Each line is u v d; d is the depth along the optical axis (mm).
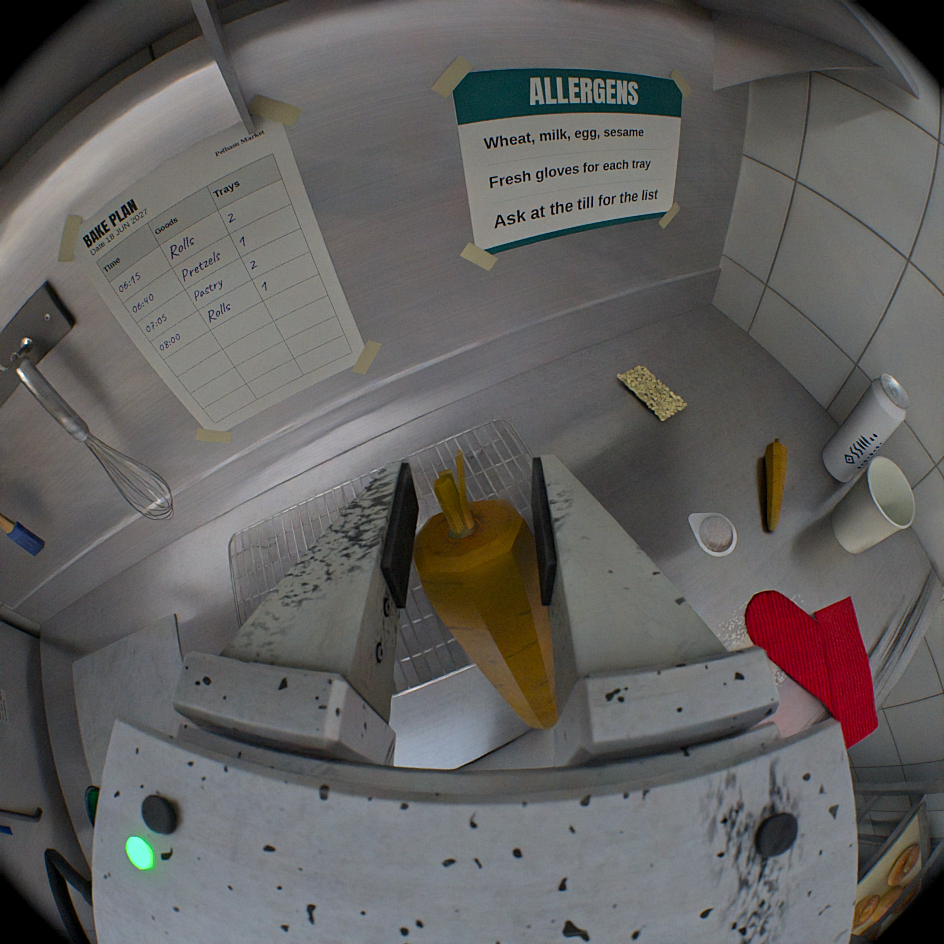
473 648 111
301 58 167
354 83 205
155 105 135
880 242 254
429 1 153
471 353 500
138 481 399
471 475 474
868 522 313
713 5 137
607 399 529
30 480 289
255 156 221
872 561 348
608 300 522
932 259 183
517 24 190
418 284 400
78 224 167
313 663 58
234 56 137
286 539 477
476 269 414
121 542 439
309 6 125
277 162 235
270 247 294
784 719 289
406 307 416
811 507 405
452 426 535
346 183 281
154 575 470
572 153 328
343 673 57
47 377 239
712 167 385
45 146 86
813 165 280
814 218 338
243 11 103
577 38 210
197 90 146
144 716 356
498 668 115
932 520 312
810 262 390
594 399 531
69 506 353
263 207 262
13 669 329
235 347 352
